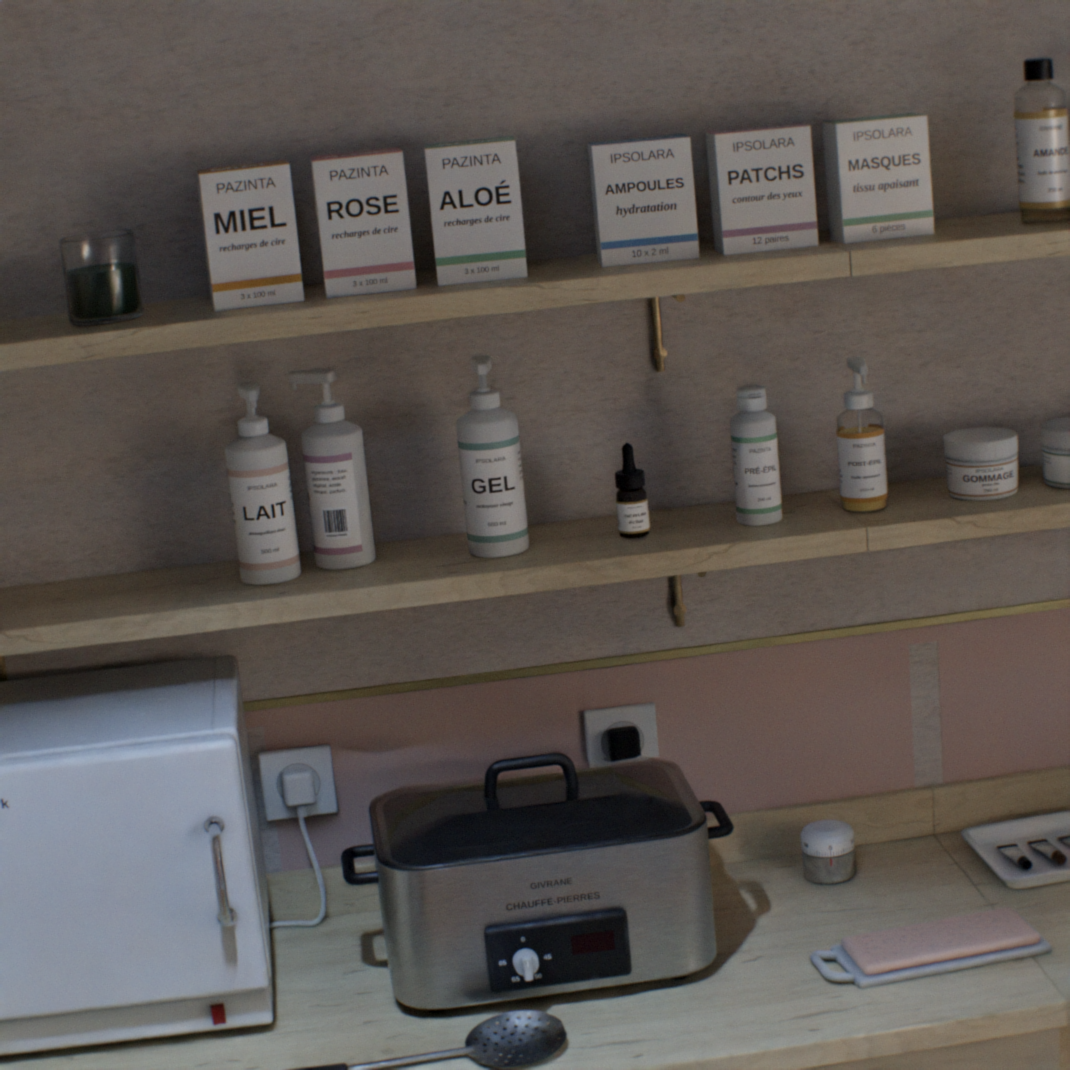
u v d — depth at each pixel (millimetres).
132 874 2328
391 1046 2363
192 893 2341
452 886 2371
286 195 2389
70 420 2548
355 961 2579
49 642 2409
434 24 2496
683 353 2618
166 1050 2394
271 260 2401
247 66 2482
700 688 2714
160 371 2548
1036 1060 2348
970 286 2641
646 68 2536
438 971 2392
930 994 2362
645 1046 2313
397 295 2390
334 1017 2442
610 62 2530
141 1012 2386
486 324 2582
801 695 2732
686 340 2615
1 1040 2375
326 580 2480
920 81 2577
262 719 2656
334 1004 2473
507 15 2504
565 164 2550
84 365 2536
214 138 2496
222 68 2479
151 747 2307
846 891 2643
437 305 2377
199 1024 2397
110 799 2307
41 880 2318
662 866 2395
